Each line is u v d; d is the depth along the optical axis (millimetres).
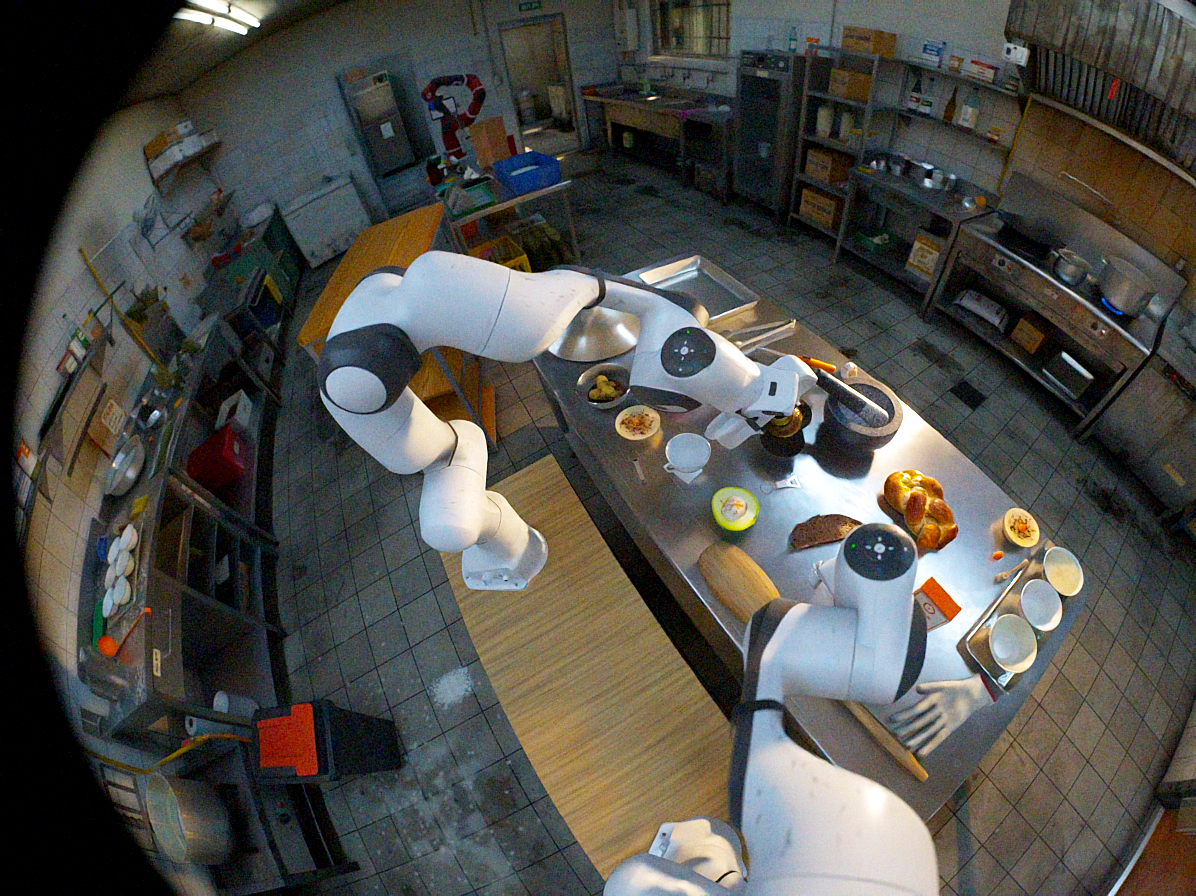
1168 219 1311
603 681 786
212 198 2284
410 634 1507
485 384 2353
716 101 3641
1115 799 949
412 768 1188
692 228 3456
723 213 3655
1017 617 721
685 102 3809
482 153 2526
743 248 3226
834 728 674
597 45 4147
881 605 349
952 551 871
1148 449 1638
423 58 3132
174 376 1278
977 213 2133
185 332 1855
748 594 807
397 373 377
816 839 164
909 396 2258
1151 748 1030
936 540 835
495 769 1225
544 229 2719
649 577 1686
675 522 932
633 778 674
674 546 899
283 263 3341
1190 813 739
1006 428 2123
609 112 4322
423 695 1364
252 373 2028
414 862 965
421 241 1518
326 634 1465
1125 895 629
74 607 467
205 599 1014
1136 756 1033
